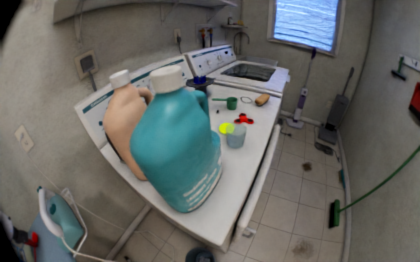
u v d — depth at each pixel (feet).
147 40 2.106
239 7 4.712
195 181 0.739
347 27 3.362
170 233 2.980
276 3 4.176
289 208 3.596
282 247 2.729
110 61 1.605
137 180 1.061
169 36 2.548
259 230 3.158
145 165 0.504
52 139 0.921
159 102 0.542
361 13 2.584
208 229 0.813
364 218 2.170
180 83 0.551
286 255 2.540
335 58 4.462
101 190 1.926
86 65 1.163
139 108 0.803
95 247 1.533
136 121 0.796
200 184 0.801
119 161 1.199
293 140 5.855
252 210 1.250
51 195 0.571
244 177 1.149
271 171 4.661
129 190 2.678
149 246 2.576
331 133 5.852
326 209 3.393
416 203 0.697
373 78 3.165
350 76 4.167
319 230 2.923
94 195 1.755
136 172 0.964
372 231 1.623
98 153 1.828
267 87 2.537
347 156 4.498
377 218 1.685
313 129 6.478
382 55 2.409
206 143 0.716
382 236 1.218
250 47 5.959
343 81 4.826
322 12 3.566
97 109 1.267
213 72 3.214
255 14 4.840
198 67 2.910
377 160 2.521
